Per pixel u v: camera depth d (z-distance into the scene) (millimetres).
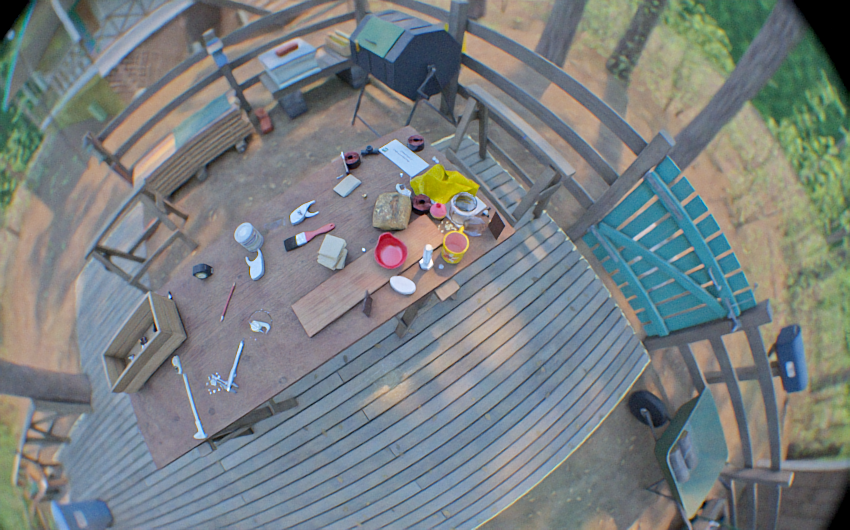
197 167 2015
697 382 1291
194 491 1338
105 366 704
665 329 1401
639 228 1306
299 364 916
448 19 1455
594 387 1600
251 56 1888
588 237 1769
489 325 1734
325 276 1008
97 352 1602
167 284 1001
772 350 699
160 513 1212
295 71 1865
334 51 2086
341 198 1106
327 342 939
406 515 1385
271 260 1028
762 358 677
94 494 1078
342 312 950
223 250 1045
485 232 1059
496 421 1563
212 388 878
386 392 1660
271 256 1033
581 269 1847
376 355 1683
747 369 955
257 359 917
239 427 1061
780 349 602
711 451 991
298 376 904
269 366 911
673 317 1322
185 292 990
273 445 1540
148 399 843
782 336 605
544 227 1940
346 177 1117
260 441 1505
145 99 1408
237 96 2136
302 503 1389
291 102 2121
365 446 1520
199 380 885
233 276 1010
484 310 1762
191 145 1790
